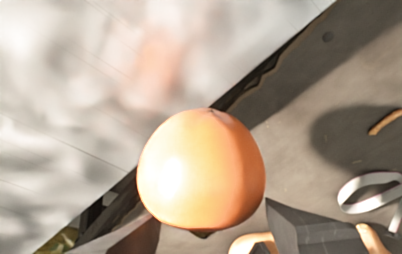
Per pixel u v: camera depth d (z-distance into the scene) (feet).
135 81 0.812
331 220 0.602
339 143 1.263
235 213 0.736
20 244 1.204
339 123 1.191
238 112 1.095
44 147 0.914
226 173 0.703
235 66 0.821
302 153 1.274
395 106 1.171
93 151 0.948
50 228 1.163
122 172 1.021
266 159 1.270
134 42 0.744
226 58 0.802
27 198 1.044
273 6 0.731
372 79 1.076
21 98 0.802
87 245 0.626
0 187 0.995
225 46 0.781
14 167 0.949
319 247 0.575
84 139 0.914
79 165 0.977
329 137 1.234
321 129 1.200
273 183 1.376
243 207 0.740
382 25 0.948
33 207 1.076
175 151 0.699
